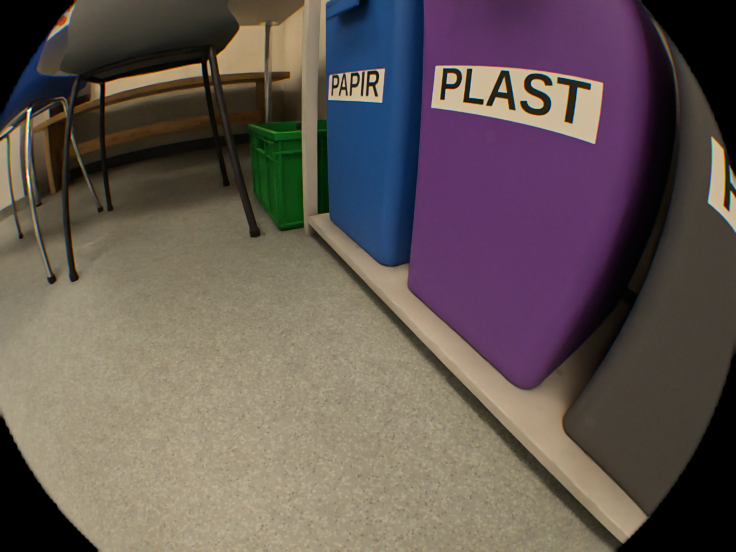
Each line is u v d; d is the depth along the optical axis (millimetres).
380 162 392
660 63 112
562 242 196
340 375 342
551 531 161
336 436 273
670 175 279
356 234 511
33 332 310
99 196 952
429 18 237
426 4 232
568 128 164
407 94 326
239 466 234
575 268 190
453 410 301
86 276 474
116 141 1282
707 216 84
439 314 358
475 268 288
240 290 476
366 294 483
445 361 313
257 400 303
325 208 702
